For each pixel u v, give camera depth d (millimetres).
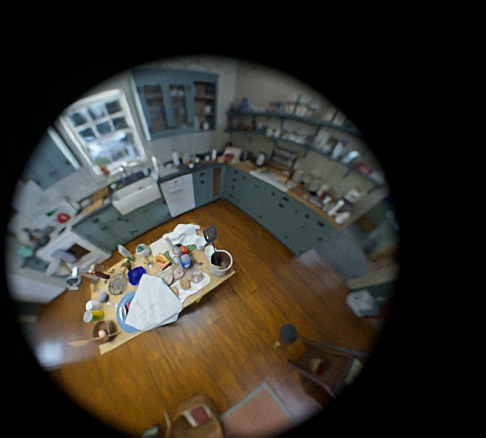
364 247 1509
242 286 1420
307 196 1011
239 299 1333
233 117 1308
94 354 952
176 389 817
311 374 560
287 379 775
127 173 1410
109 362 925
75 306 1284
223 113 1328
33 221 839
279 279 1429
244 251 1708
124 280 668
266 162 1550
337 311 1067
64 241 1007
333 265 1452
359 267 1359
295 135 924
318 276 1385
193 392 800
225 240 1839
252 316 1210
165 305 555
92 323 1170
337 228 821
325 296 1210
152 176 1459
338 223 814
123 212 1378
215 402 732
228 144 1801
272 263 1569
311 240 1187
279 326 1109
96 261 1588
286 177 1124
